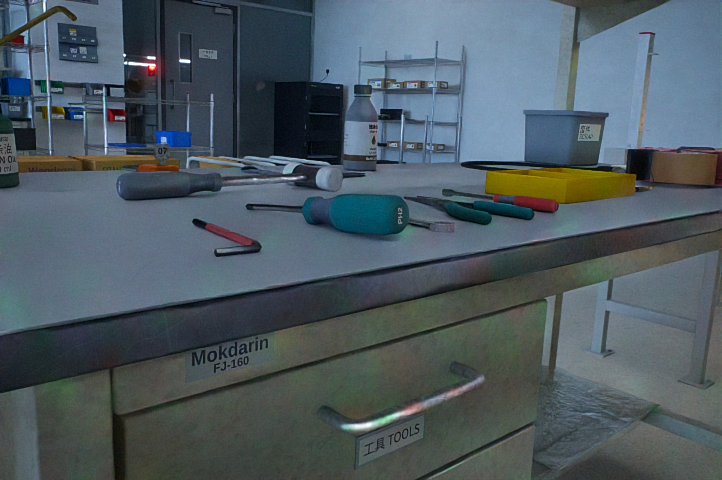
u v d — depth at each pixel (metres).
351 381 0.459
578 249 0.573
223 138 8.045
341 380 0.453
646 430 1.902
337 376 0.449
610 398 1.652
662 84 5.363
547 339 1.827
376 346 0.475
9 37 0.674
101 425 0.335
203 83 7.745
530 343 0.612
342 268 0.407
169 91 7.479
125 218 0.560
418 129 7.450
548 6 6.073
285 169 0.868
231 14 7.840
